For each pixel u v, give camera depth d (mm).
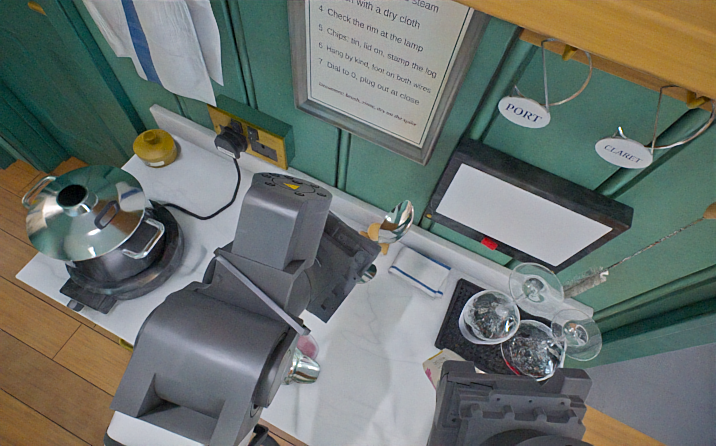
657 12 140
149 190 768
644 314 625
